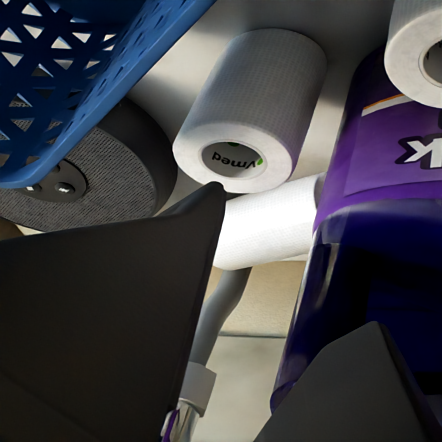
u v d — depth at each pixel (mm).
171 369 60
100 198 378
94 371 51
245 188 285
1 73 280
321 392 122
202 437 418
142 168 350
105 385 51
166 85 344
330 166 258
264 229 360
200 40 317
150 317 64
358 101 272
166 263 76
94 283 61
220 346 465
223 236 374
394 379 114
